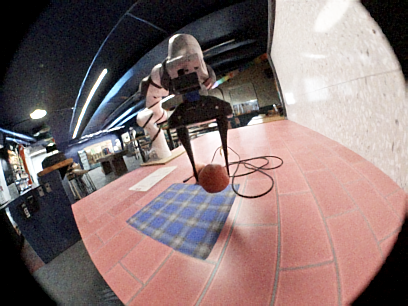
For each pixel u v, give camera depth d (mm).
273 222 186
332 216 124
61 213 780
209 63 3700
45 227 482
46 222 525
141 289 96
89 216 313
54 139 4612
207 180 234
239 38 2846
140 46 2226
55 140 4880
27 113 1137
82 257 613
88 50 1398
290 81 874
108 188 599
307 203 187
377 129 109
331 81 297
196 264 146
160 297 87
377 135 111
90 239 197
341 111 289
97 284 376
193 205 315
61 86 1729
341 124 308
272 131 946
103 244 188
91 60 1637
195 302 80
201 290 99
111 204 398
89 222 275
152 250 183
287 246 127
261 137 851
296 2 199
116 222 281
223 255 154
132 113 8465
